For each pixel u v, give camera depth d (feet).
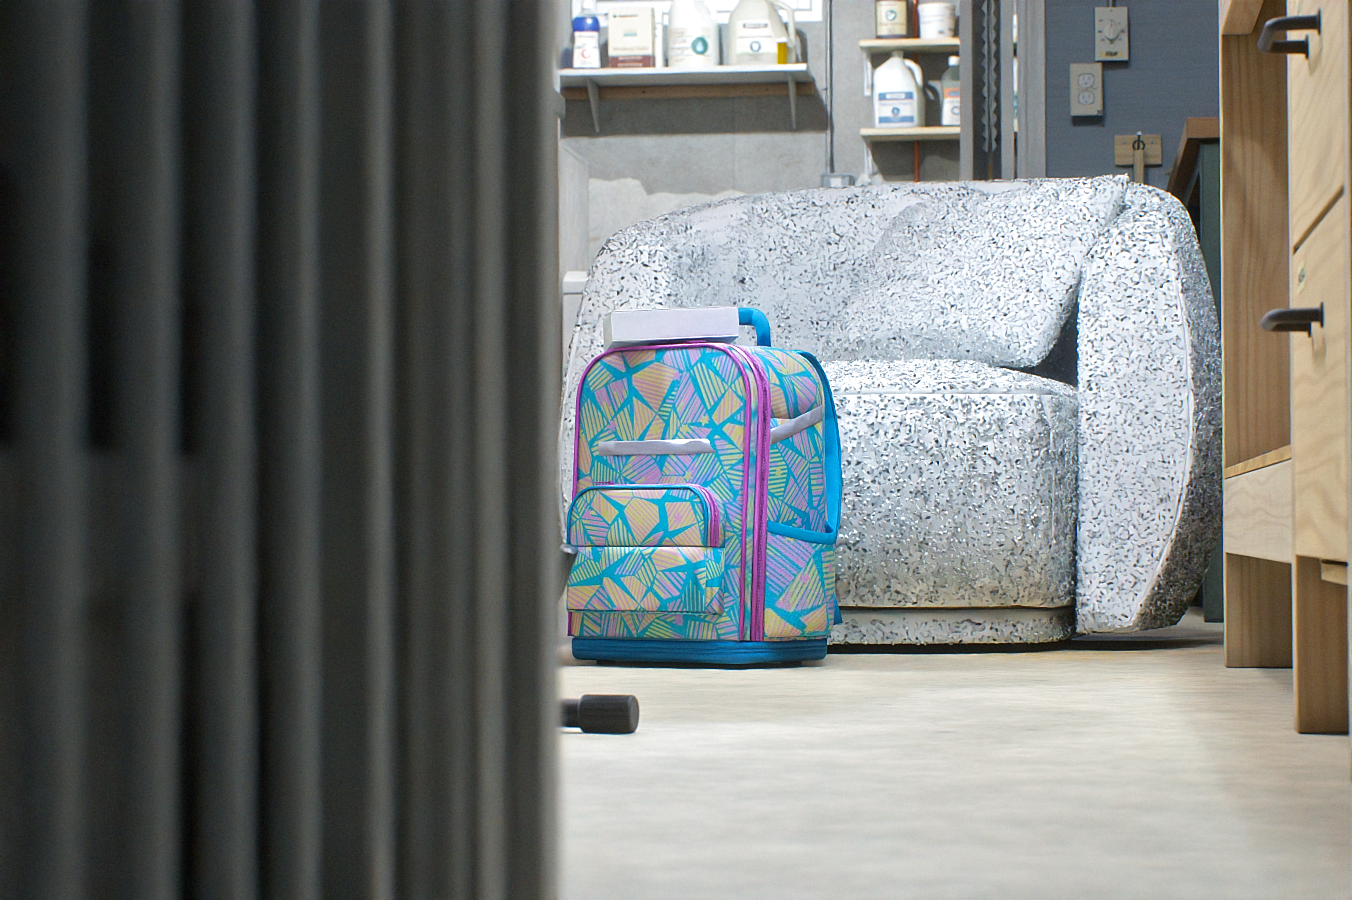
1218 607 18.176
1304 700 8.454
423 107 2.888
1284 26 7.506
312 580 2.544
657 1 33.096
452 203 2.887
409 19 2.881
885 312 15.478
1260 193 12.378
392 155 2.889
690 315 12.791
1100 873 5.085
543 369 3.038
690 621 12.541
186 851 2.799
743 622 12.399
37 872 1.919
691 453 12.596
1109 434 14.282
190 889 2.811
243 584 2.338
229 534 2.331
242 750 2.334
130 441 2.130
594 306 15.243
